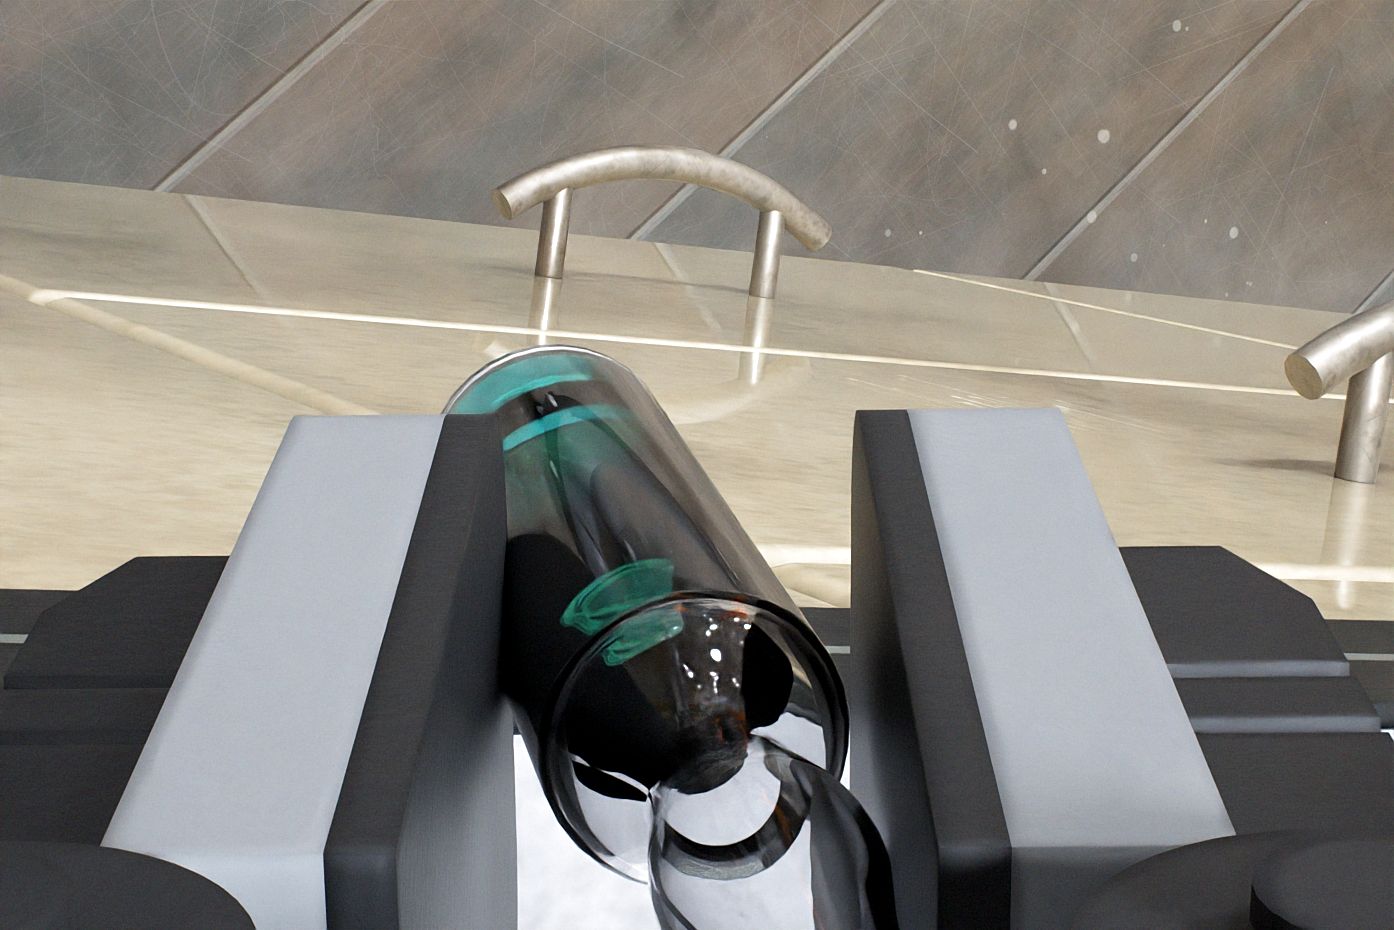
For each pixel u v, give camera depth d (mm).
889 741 81
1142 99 1362
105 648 88
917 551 83
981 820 66
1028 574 81
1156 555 94
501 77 1182
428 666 75
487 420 95
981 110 1313
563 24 1193
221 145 1123
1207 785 67
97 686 85
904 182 1297
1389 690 217
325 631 77
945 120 1303
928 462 91
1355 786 77
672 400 548
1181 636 87
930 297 993
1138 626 77
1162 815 66
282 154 1137
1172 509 484
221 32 1115
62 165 1091
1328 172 1432
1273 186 1414
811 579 365
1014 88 1321
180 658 87
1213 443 608
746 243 1258
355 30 1144
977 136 1314
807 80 1261
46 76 1082
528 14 1184
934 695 73
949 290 1052
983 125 1315
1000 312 962
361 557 83
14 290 603
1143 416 649
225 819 66
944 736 70
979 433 93
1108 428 610
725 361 645
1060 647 76
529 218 1200
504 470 101
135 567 94
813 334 757
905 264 1305
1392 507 532
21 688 85
